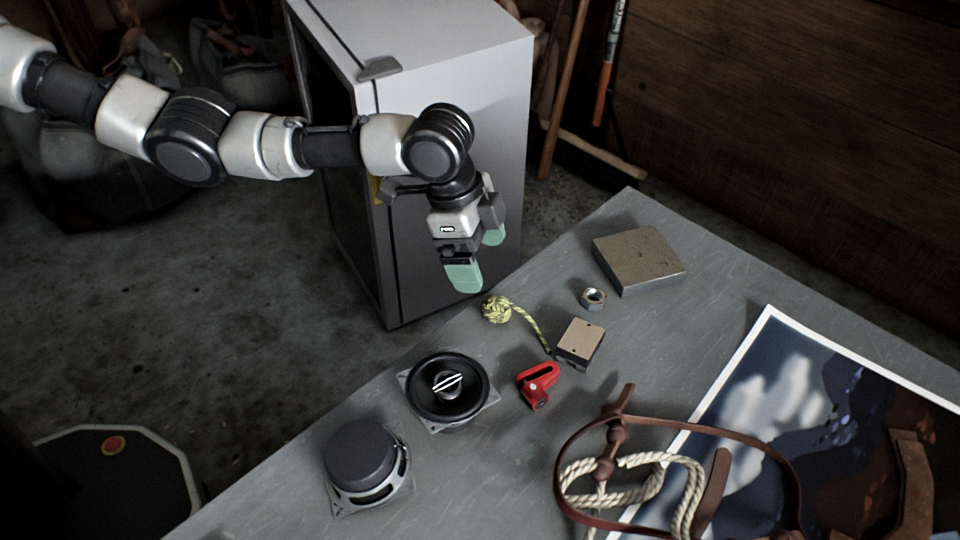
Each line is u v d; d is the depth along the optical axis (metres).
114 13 2.582
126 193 2.327
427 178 0.819
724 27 2.174
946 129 1.891
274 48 2.774
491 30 1.717
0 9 3.006
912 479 0.834
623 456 0.812
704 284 1.047
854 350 0.970
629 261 1.041
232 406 2.001
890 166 2.042
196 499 1.545
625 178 2.549
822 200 2.246
